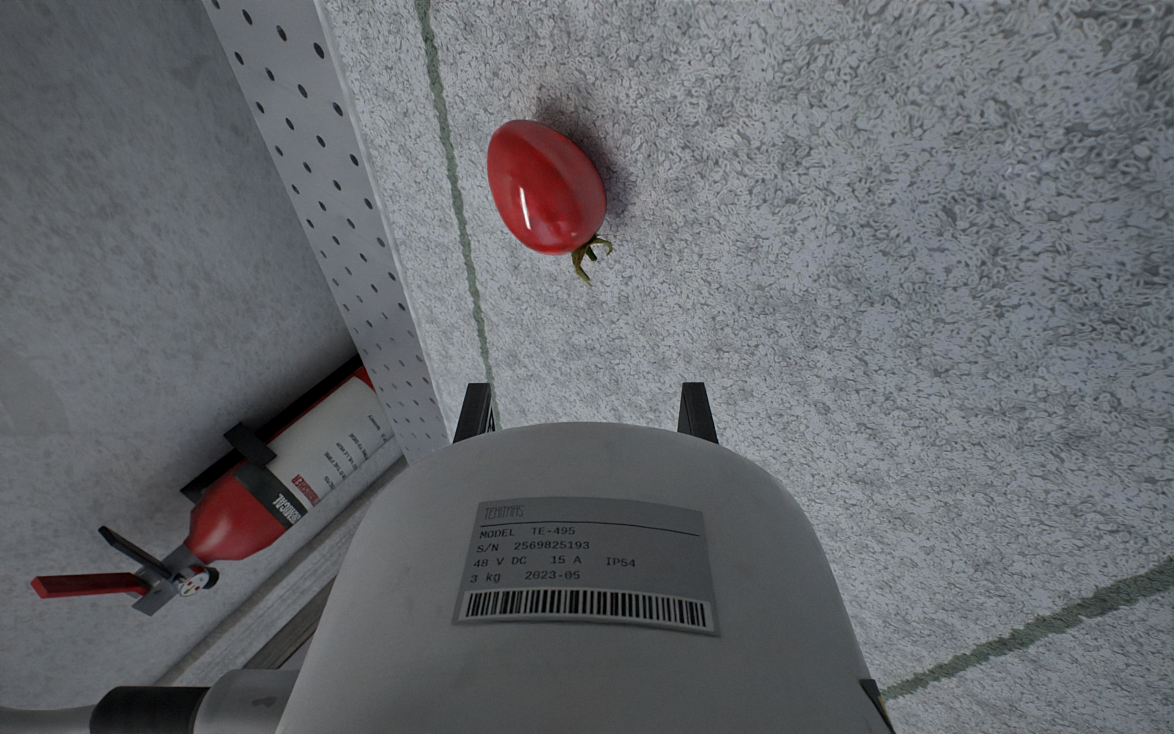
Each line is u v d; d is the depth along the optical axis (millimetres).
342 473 626
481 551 70
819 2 117
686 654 59
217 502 561
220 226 482
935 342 148
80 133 376
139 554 505
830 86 125
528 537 70
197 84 416
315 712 62
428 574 70
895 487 189
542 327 264
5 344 403
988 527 175
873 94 121
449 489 80
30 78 344
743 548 73
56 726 77
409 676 60
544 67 170
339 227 346
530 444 84
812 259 155
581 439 84
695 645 60
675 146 159
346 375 696
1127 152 102
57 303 415
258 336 569
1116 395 129
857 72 120
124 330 463
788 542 78
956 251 131
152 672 694
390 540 78
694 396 114
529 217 167
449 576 68
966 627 211
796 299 166
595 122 171
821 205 144
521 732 52
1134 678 176
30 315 406
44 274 400
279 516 582
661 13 138
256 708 75
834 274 154
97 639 601
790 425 202
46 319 415
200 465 593
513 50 174
